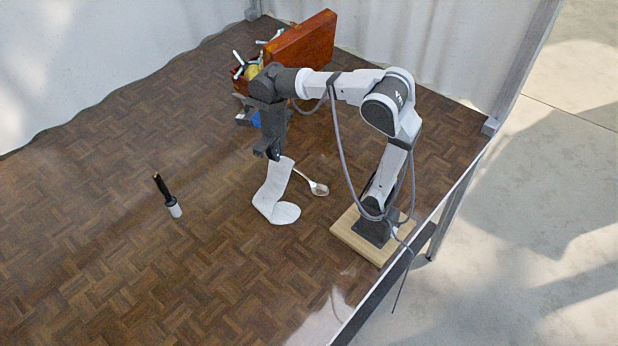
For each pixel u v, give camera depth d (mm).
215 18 1543
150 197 1087
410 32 1250
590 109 2467
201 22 1520
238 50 1503
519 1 978
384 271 923
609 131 2347
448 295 1777
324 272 927
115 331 864
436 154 1138
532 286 1787
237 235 1000
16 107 1182
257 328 854
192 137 1224
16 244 1013
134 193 1098
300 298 891
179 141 1216
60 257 984
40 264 974
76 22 1183
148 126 1264
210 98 1336
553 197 2077
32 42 1117
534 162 2227
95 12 1194
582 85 2608
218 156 1170
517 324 1687
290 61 1103
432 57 1256
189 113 1294
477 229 1978
